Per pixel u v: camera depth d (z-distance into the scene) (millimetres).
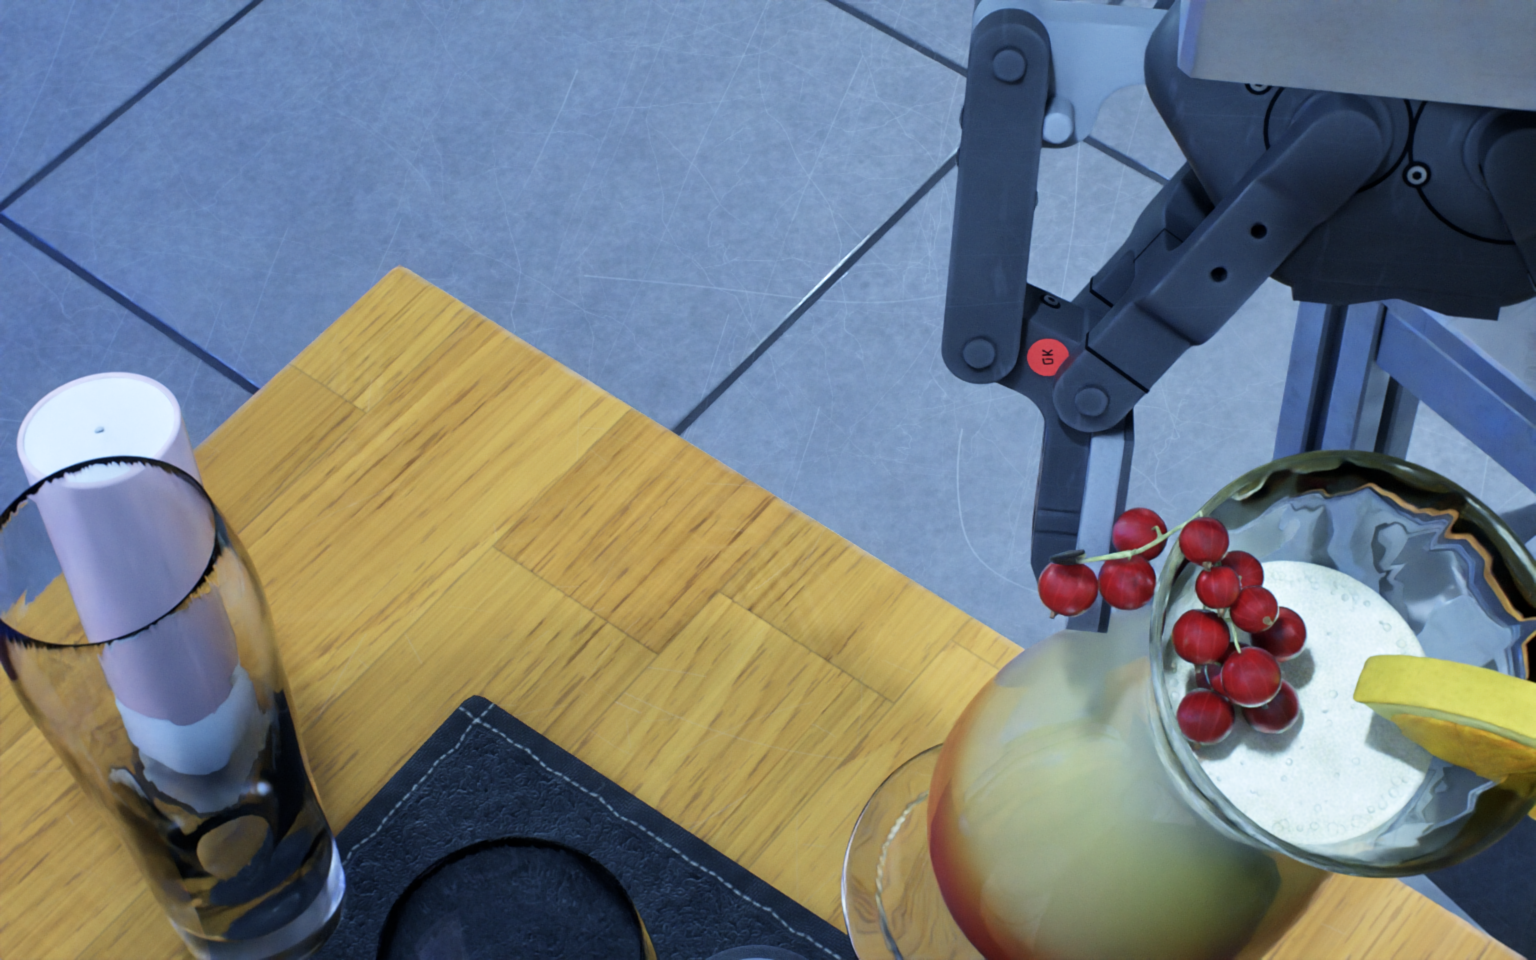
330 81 1975
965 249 457
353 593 828
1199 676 501
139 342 1849
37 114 1967
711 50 1979
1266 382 1799
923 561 1731
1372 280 454
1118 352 462
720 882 766
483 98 1961
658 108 1950
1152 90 446
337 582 830
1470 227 448
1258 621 471
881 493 1761
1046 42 442
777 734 796
